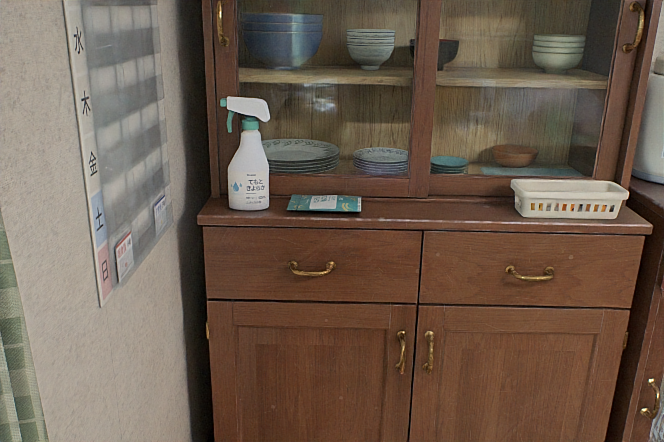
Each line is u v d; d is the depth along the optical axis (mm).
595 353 1335
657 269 1312
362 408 1393
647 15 1221
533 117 1593
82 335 845
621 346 1327
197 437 1574
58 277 768
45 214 730
